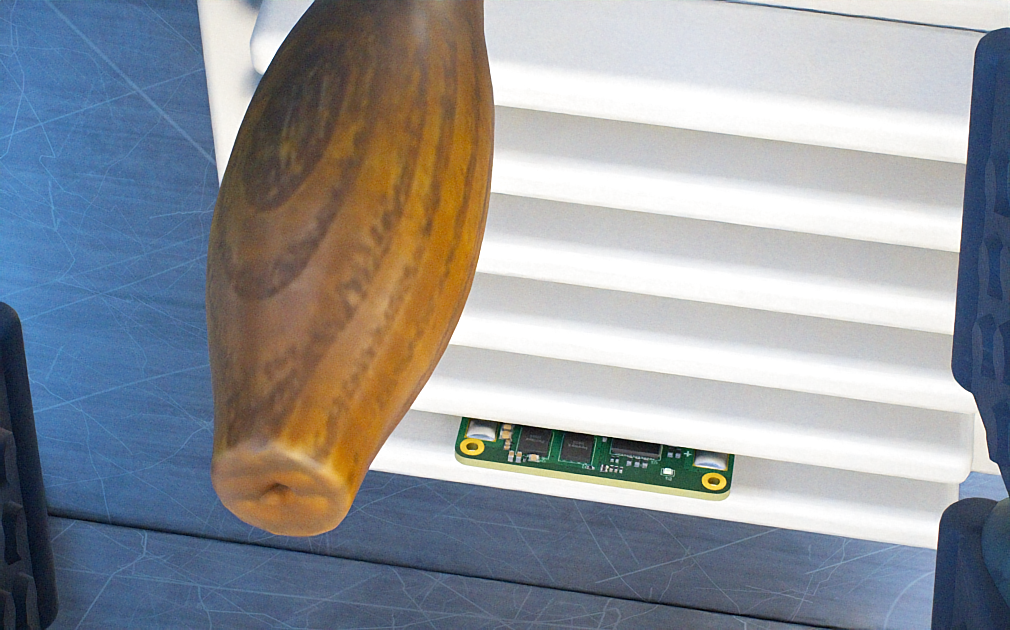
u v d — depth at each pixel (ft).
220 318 0.696
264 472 0.672
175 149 1.359
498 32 1.155
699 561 1.565
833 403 1.316
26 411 0.399
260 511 0.686
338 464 0.671
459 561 1.609
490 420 1.346
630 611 1.598
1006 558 0.398
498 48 1.148
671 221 1.239
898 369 1.256
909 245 1.179
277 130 0.717
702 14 1.164
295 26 0.763
